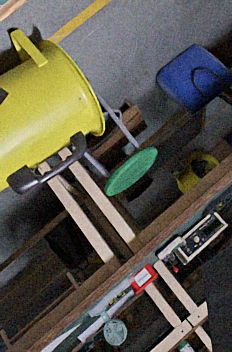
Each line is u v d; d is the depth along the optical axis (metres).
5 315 4.344
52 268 4.193
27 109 1.145
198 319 1.995
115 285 1.595
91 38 1.662
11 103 1.144
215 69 2.264
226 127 4.815
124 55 1.944
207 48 2.583
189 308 2.023
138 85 2.301
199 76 2.249
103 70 1.917
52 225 2.578
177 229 1.598
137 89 2.332
